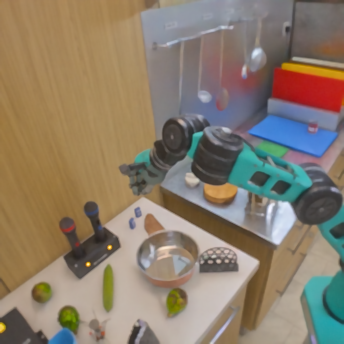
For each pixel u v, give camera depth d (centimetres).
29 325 82.3
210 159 48.0
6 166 82.7
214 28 131.9
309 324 83.7
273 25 173.9
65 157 97.3
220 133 48.7
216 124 161.3
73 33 84.1
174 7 109.4
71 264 98.6
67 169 99.5
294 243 141.8
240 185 50.9
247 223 114.9
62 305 92.3
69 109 92.3
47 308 91.7
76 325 82.8
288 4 180.3
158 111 123.2
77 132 97.6
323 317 81.3
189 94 134.8
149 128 123.3
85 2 83.2
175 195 136.0
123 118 110.7
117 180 119.5
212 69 141.5
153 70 113.0
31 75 79.3
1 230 87.8
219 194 126.2
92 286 97.7
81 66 90.1
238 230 116.6
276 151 152.6
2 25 69.0
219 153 46.9
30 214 94.1
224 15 134.2
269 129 173.1
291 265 161.7
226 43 143.0
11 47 72.6
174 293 85.4
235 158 48.1
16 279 97.7
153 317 86.6
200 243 109.2
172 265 101.8
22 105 80.3
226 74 152.3
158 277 98.2
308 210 52.9
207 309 87.0
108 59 96.6
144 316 87.1
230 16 137.9
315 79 164.2
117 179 119.3
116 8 91.6
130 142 117.8
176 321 84.8
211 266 95.6
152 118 122.6
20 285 99.8
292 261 159.0
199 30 124.7
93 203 97.4
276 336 160.6
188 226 117.0
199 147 49.6
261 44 170.1
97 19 88.2
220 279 95.3
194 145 51.4
